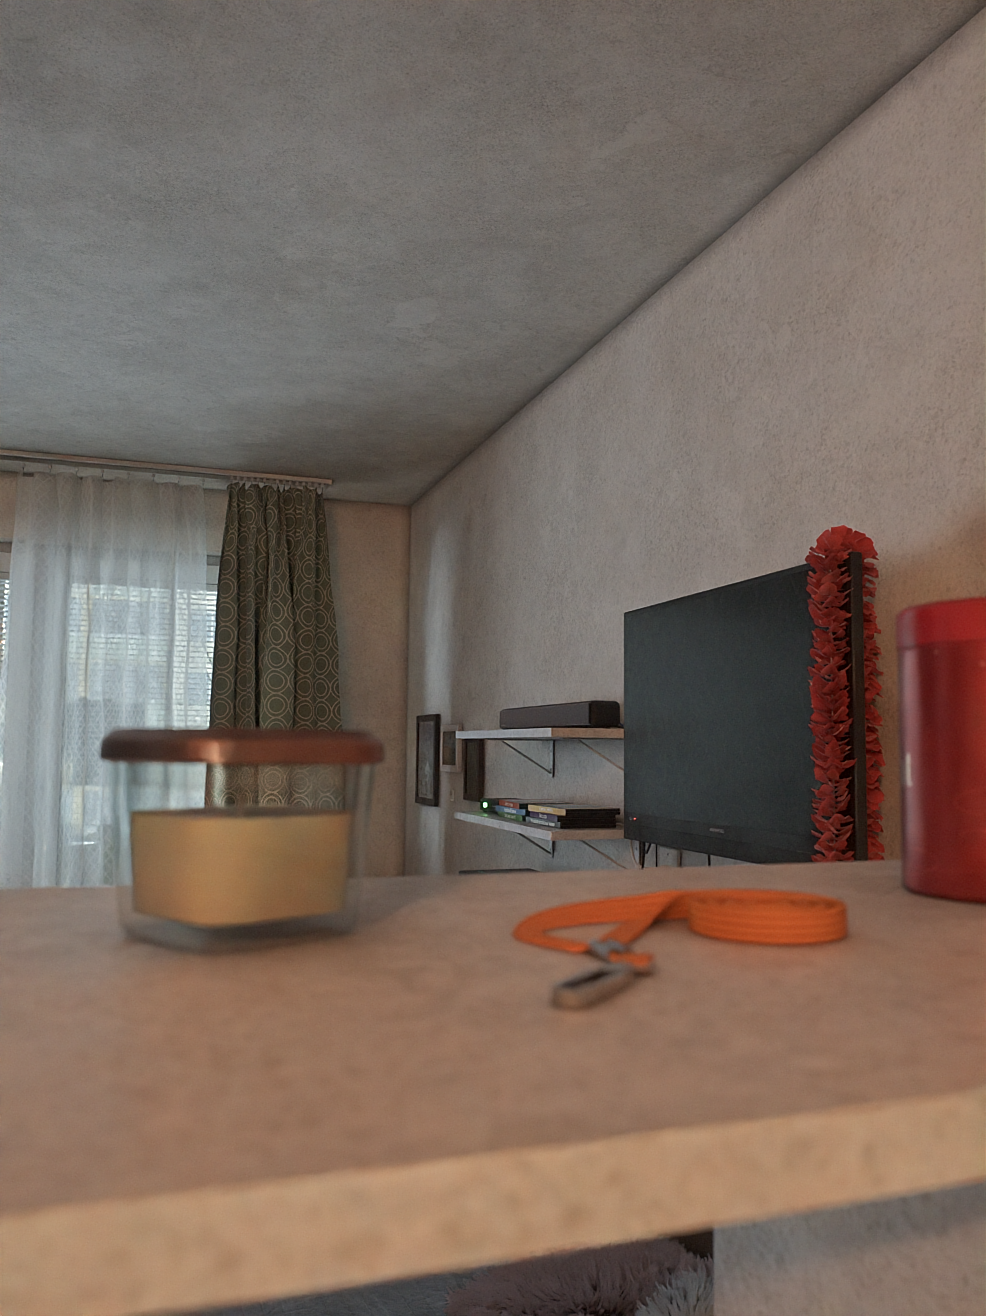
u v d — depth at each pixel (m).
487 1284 1.843
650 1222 0.164
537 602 2.951
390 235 2.074
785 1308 0.473
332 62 1.546
